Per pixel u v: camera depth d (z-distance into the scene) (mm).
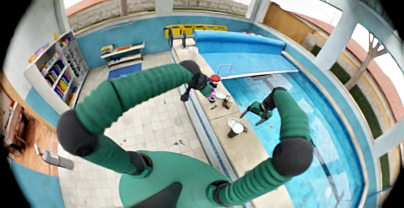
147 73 203
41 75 497
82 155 110
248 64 1730
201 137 1449
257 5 2495
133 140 1456
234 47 1852
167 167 471
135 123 1623
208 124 1065
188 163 501
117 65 2421
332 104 1503
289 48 2344
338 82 1408
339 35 998
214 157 1164
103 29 1645
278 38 2518
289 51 2380
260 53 2155
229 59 1722
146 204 79
